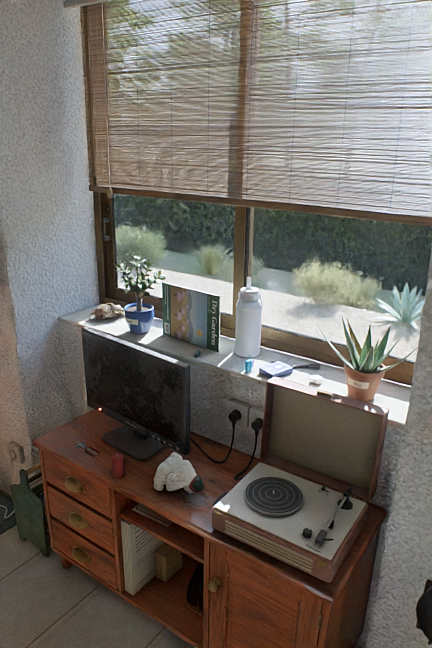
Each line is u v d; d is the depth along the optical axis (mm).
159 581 1905
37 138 1999
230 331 2039
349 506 1447
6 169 1920
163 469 1589
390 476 1547
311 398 1568
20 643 1775
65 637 1804
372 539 1475
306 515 1420
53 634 1813
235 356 1880
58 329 2283
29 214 2040
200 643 1668
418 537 1281
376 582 1678
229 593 1512
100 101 2024
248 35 1599
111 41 1915
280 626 1423
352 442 1522
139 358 1728
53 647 1765
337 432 1543
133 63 1884
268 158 1674
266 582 1399
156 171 1956
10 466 2444
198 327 1948
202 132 1791
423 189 1425
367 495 1499
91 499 1795
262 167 1695
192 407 1956
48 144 2044
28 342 2166
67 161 2137
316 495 1501
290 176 1646
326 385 1669
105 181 2125
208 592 1556
